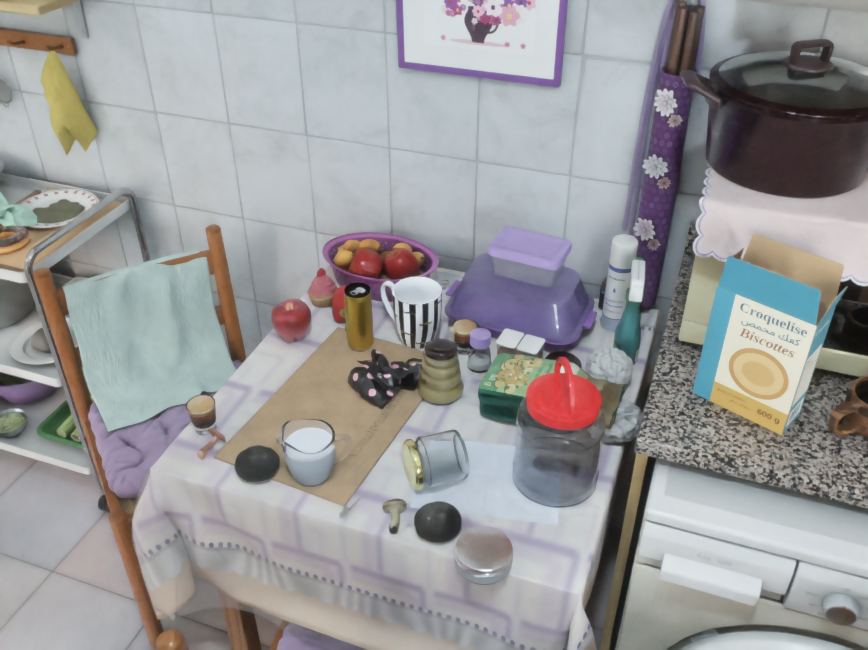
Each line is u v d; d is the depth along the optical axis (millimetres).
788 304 1189
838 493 1216
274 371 1663
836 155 1254
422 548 1312
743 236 1289
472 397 1598
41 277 1813
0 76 2155
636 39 1560
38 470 2490
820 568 1188
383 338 1749
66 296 1867
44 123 2192
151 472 1453
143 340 2009
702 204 1311
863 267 1255
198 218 2187
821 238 1267
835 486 1213
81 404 1985
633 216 1754
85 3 1941
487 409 1526
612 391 1502
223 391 1615
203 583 2166
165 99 2013
